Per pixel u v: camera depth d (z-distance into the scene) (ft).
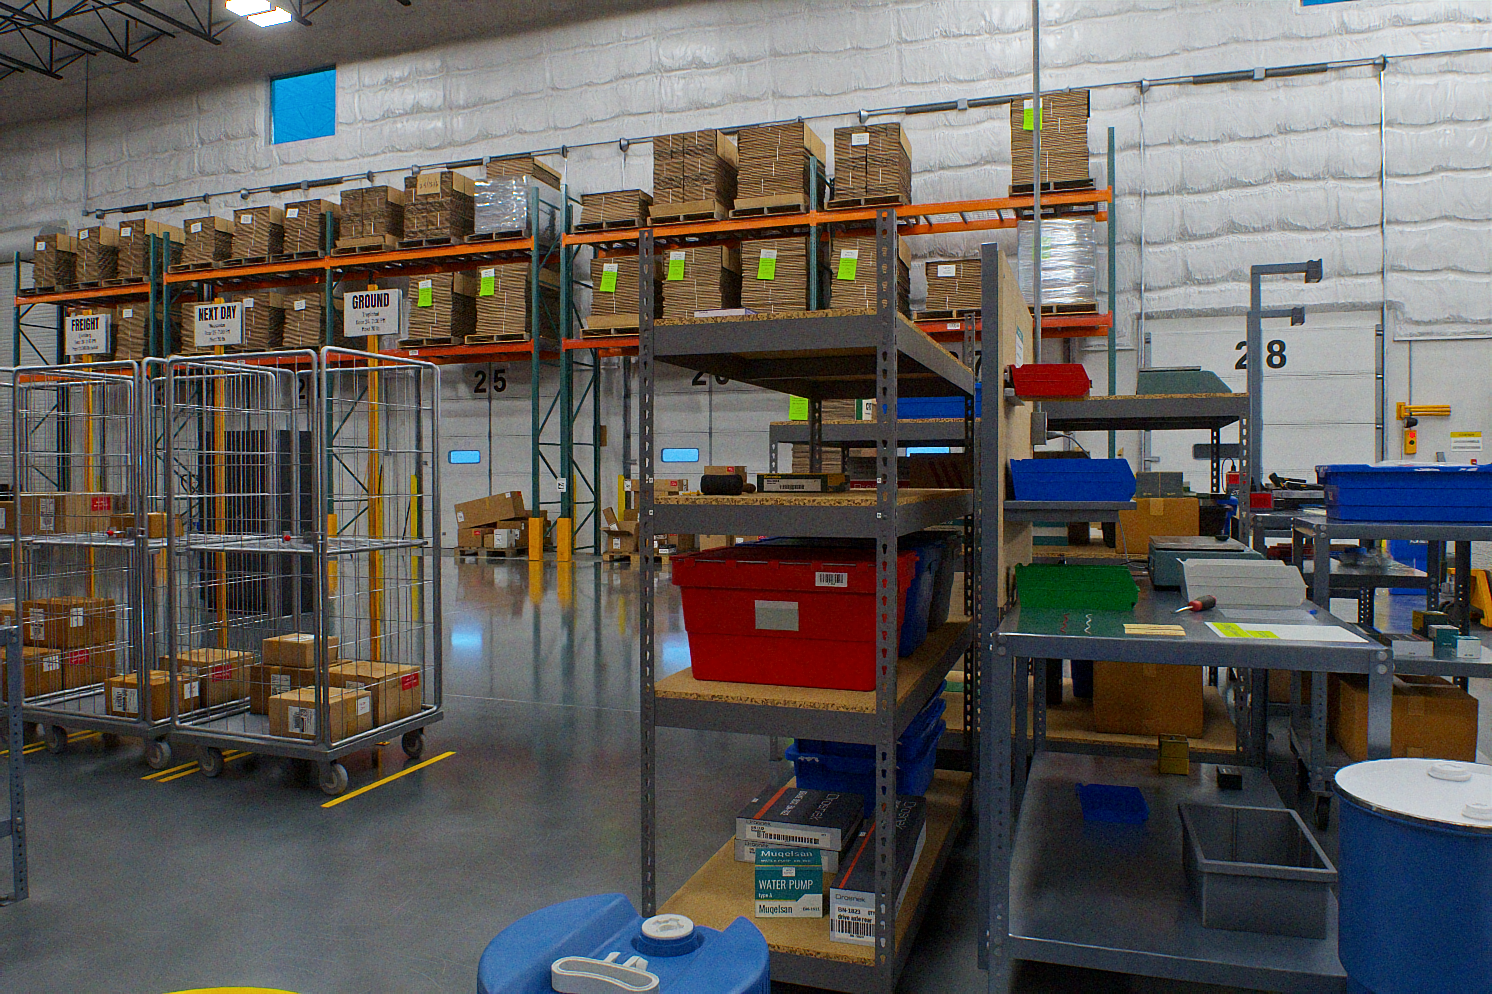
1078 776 10.690
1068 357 43.984
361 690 13.392
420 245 49.955
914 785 10.340
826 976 7.429
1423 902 5.022
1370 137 39.907
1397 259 39.700
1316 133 40.600
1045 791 10.194
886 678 7.242
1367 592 16.371
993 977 7.021
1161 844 8.682
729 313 8.075
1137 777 10.629
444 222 48.864
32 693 14.920
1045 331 42.798
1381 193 39.816
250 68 58.890
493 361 51.686
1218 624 7.259
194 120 60.078
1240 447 12.122
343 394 56.759
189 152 60.250
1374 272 39.998
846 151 42.239
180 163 60.398
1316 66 40.281
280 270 52.019
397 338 55.436
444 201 48.845
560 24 51.805
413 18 54.766
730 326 7.597
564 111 51.823
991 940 7.023
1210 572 8.458
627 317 45.430
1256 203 41.228
